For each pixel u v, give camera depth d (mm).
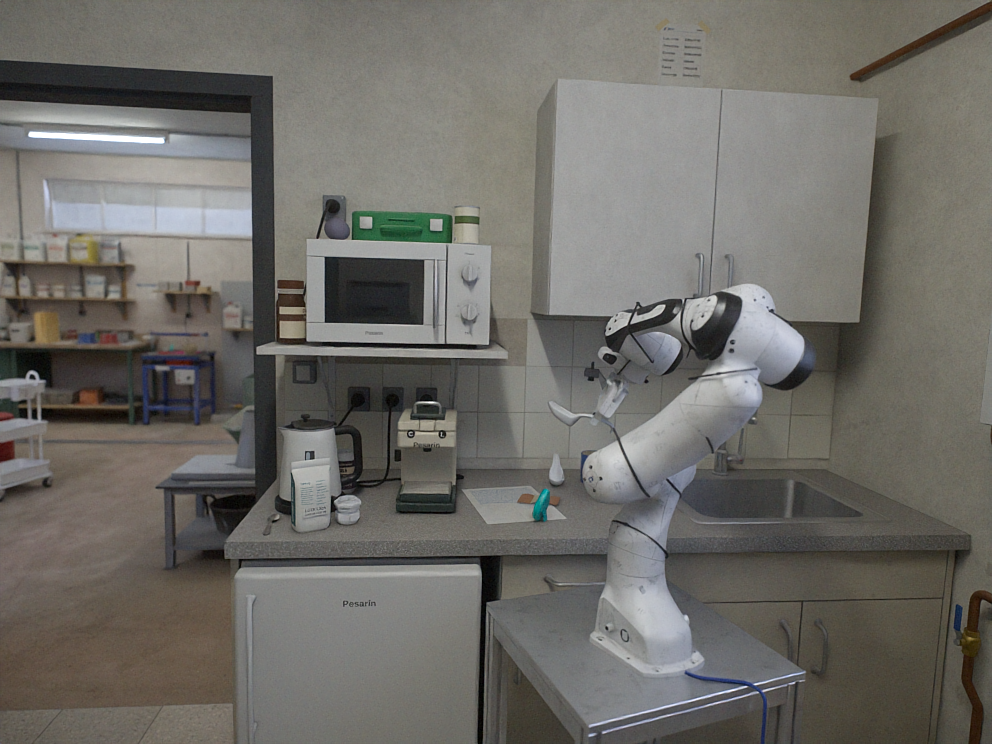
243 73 1948
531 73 2029
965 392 1697
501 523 1641
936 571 1703
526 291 2102
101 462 5502
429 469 1807
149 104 2077
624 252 1796
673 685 1143
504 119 2037
